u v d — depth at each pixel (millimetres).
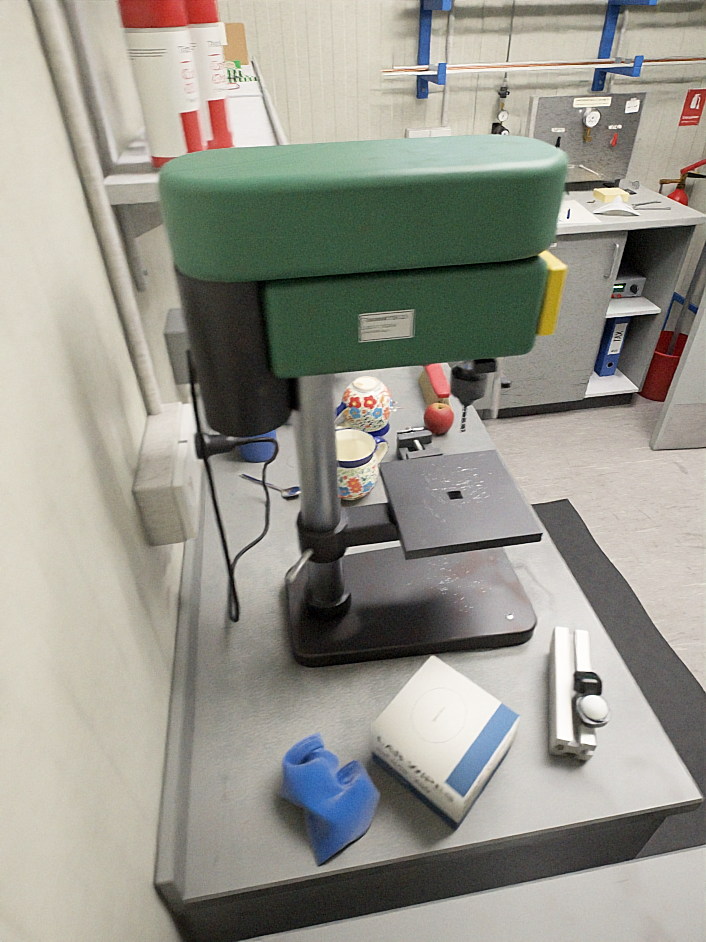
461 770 612
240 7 2075
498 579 882
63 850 384
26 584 376
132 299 677
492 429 2698
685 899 550
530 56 2311
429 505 748
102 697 488
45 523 416
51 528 425
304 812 662
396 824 651
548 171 469
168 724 693
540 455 2540
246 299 512
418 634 808
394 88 2304
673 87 2464
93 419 549
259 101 1096
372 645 796
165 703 691
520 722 739
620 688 772
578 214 2246
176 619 803
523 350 585
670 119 2541
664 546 2111
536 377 2572
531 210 480
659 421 2478
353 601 855
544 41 2287
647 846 1363
